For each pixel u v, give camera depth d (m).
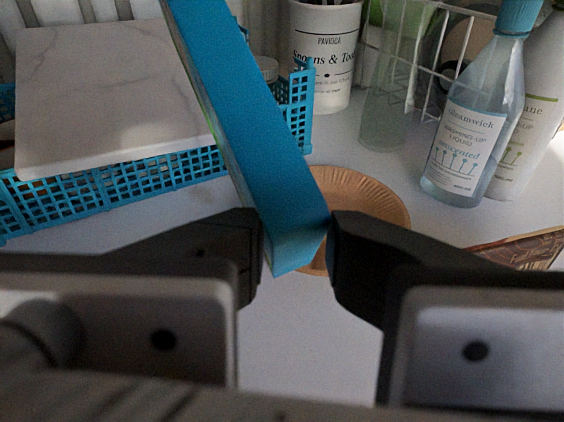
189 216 0.414
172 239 0.083
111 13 0.564
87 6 0.537
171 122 0.384
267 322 0.311
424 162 0.497
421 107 0.605
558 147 0.525
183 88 0.426
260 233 0.098
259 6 0.665
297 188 0.105
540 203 0.430
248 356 0.288
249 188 0.105
